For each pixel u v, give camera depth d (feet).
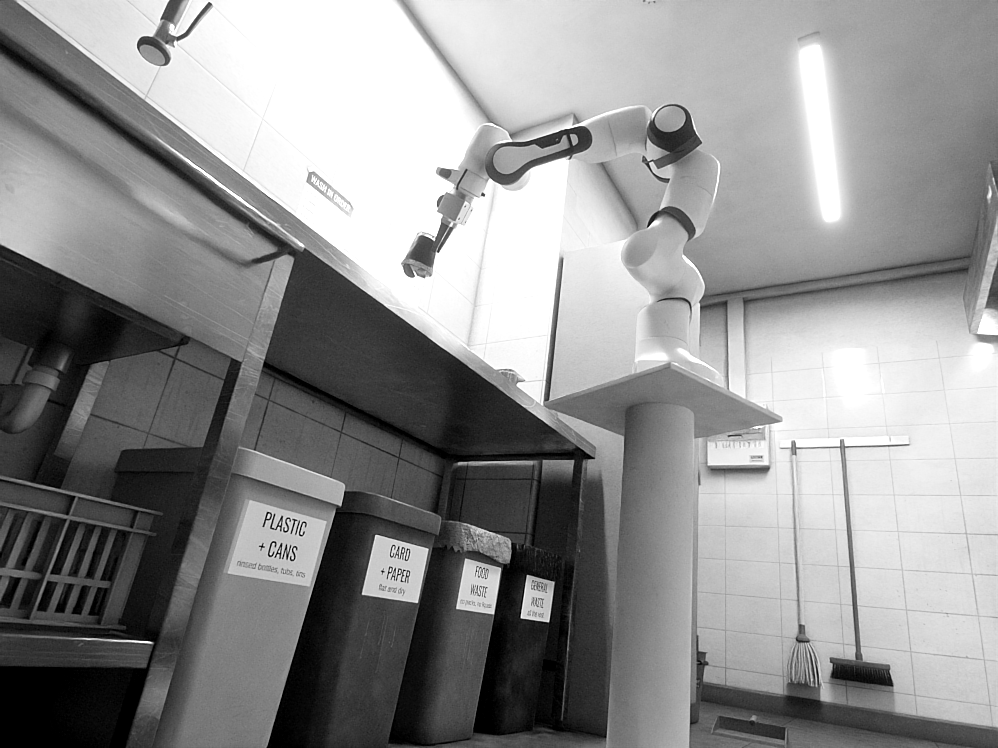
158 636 2.658
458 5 8.049
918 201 10.238
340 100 6.883
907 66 7.963
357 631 3.896
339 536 4.050
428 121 8.352
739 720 7.452
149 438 4.702
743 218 11.286
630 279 7.798
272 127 6.010
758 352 13.006
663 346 4.021
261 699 3.291
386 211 7.416
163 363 4.852
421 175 8.102
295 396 5.974
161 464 3.543
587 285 8.122
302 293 4.174
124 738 2.515
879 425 11.248
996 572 9.547
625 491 3.789
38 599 2.390
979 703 9.047
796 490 11.388
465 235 8.909
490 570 5.204
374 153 7.315
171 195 2.897
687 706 3.274
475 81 9.188
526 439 6.777
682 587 3.455
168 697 2.901
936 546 10.090
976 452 10.301
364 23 7.360
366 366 5.320
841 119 8.908
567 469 7.208
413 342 4.702
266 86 5.987
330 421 6.339
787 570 11.116
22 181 2.360
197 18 4.239
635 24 7.965
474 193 5.024
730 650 11.090
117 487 3.745
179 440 4.911
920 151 9.245
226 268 3.126
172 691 2.911
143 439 4.661
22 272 2.655
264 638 3.326
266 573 3.355
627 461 3.856
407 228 7.743
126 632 3.206
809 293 12.919
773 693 10.463
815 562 10.931
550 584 6.075
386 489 6.979
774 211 10.987
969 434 10.454
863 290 12.351
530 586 5.738
